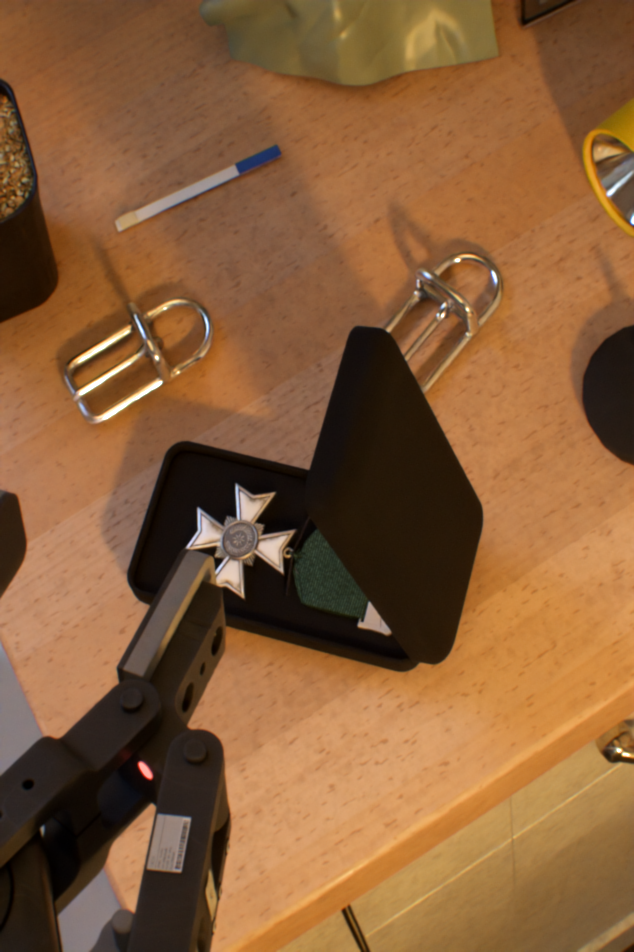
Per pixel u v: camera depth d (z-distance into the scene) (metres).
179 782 0.329
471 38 0.758
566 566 0.654
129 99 0.779
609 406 0.669
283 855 0.621
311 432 0.693
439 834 0.639
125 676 0.352
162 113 0.773
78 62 0.793
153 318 0.721
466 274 0.715
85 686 0.660
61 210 0.757
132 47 0.792
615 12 0.764
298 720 0.643
